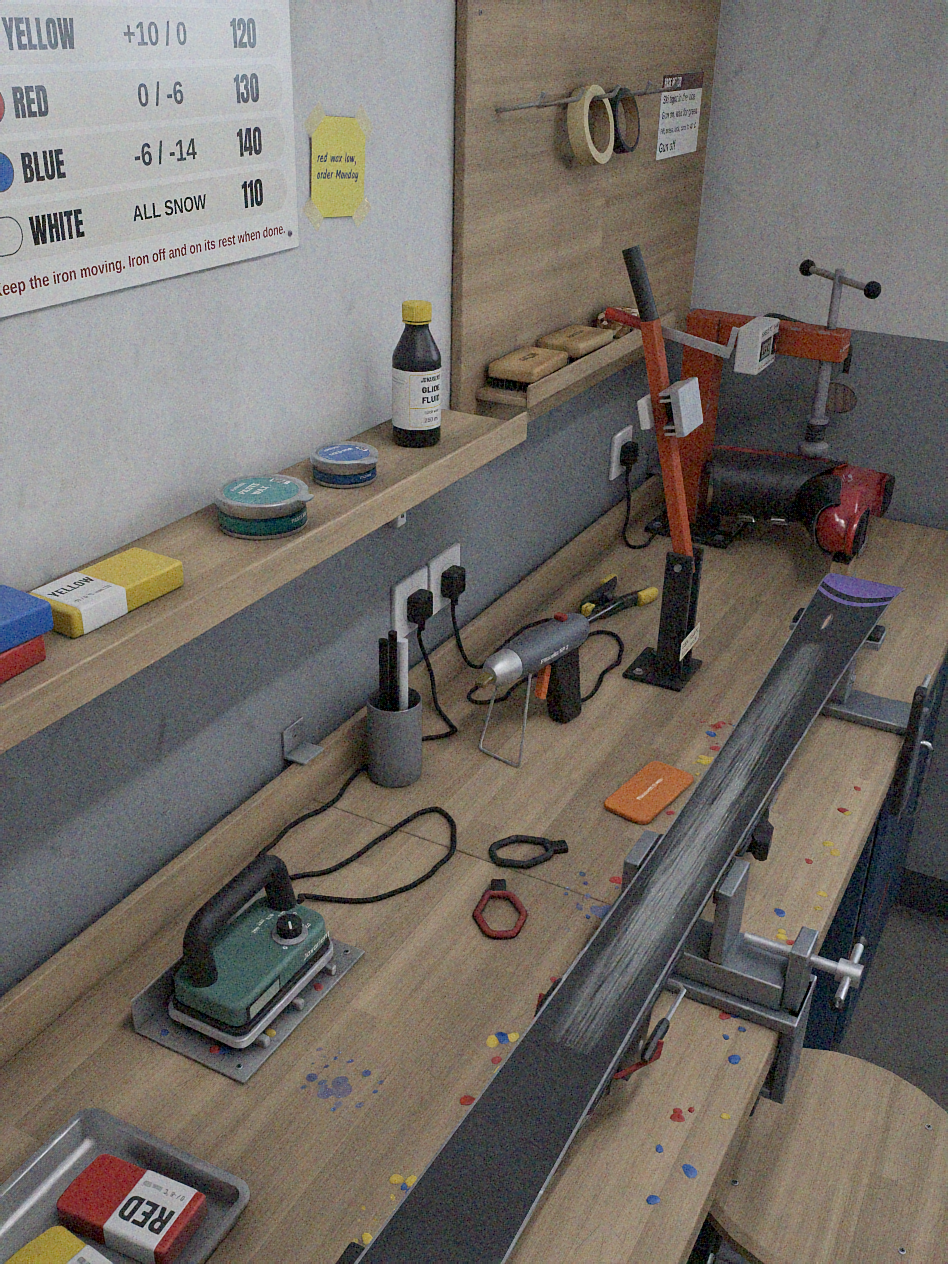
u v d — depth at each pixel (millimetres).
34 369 1006
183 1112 1083
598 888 1374
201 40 1079
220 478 1253
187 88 1078
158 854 1307
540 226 1725
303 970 1202
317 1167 1036
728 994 1210
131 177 1044
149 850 1292
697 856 1211
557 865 1409
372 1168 1036
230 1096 1100
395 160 1399
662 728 1685
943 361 2270
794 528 2355
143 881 1295
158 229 1086
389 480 1319
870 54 2132
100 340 1063
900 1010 2468
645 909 1138
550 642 1577
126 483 1133
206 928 1116
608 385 2144
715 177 2336
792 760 1621
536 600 2003
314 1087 1112
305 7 1199
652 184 2061
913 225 2205
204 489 1234
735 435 2516
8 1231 970
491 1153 887
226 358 1217
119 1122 1035
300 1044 1157
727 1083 1129
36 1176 1000
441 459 1339
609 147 1761
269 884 1209
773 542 2289
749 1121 1403
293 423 1343
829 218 2268
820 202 2265
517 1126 910
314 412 1373
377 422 1497
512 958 1270
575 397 2026
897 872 2509
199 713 1313
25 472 1023
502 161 1584
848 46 2143
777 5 2171
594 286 1944
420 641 1684
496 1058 1147
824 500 2030
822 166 2239
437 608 1739
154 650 981
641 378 2284
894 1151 1371
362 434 1457
